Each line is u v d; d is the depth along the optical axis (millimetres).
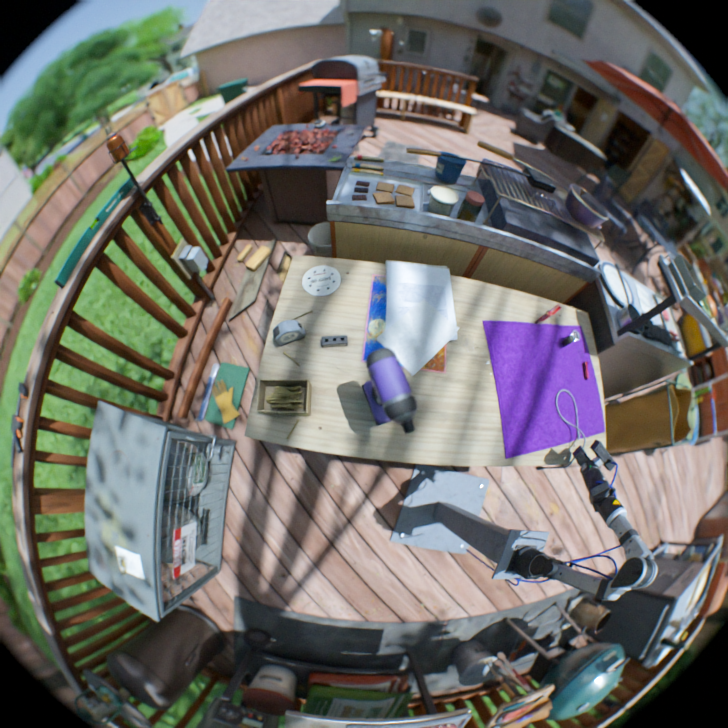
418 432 648
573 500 1216
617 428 1057
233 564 1093
